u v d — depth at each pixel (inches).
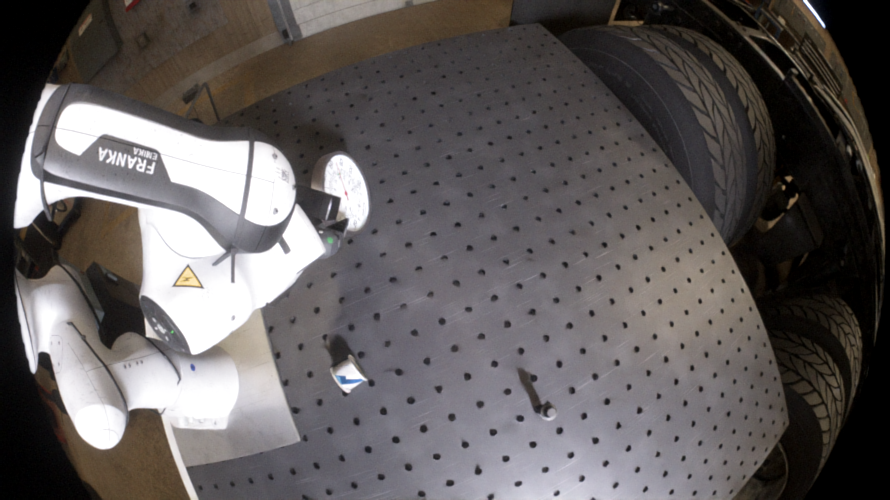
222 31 74.83
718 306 21.93
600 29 31.45
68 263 32.04
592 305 22.23
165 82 75.89
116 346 10.82
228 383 18.31
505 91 30.44
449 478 17.79
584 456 18.14
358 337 21.35
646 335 21.27
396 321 21.81
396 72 31.60
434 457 18.74
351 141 27.82
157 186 5.58
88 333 7.68
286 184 9.17
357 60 85.39
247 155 7.88
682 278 22.95
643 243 24.14
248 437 17.80
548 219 24.86
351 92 30.45
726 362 20.38
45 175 2.39
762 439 16.66
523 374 20.46
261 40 86.25
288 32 88.99
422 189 25.81
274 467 17.50
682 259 23.60
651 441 18.19
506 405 19.68
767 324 32.49
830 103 18.61
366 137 27.98
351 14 92.37
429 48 33.37
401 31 91.48
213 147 7.00
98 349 7.91
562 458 18.16
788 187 45.57
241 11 72.74
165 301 7.93
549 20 47.26
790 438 17.16
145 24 51.69
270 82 83.19
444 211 25.05
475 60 32.46
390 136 27.99
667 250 23.91
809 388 16.86
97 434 5.30
